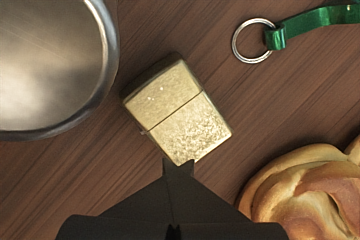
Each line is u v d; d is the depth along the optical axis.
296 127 0.240
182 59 0.184
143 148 0.215
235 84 0.213
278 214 0.225
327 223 0.228
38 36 0.097
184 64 0.184
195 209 0.095
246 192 0.241
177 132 0.200
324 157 0.232
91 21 0.099
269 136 0.237
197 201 0.100
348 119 0.250
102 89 0.108
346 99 0.242
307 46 0.216
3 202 0.204
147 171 0.222
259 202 0.229
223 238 0.069
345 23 0.203
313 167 0.225
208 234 0.069
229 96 0.216
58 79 0.104
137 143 0.212
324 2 0.206
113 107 0.198
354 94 0.242
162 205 0.097
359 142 0.243
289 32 0.205
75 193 0.215
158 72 0.184
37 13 0.095
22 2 0.093
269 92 0.222
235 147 0.233
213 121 0.204
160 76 0.183
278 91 0.224
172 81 0.186
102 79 0.106
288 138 0.243
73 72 0.104
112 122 0.202
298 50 0.215
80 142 0.202
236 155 0.236
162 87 0.186
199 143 0.208
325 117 0.244
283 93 0.225
